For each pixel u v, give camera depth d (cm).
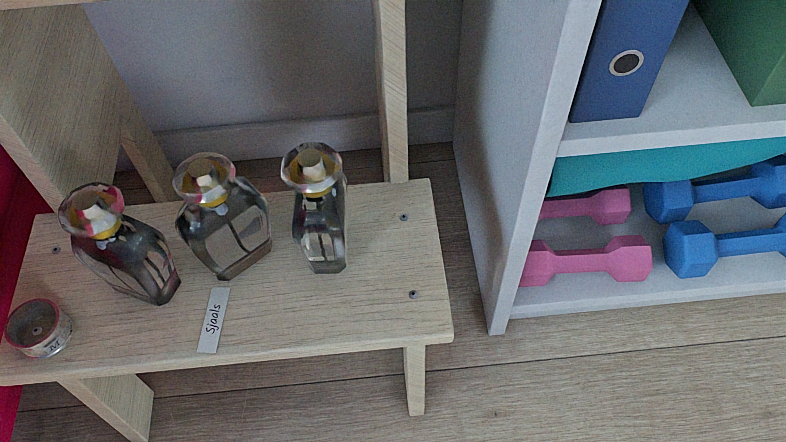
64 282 55.4
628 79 45.4
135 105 78.0
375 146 94.7
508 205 59.1
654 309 79.1
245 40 77.7
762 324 77.4
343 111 89.6
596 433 70.9
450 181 91.3
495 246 67.6
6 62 50.5
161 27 75.0
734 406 72.1
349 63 82.3
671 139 49.1
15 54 52.0
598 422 71.6
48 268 56.3
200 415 73.7
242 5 73.5
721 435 70.3
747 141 69.5
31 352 50.1
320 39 78.6
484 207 72.2
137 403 70.0
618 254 70.7
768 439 69.9
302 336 51.8
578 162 67.8
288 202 59.4
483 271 77.2
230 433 72.4
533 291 73.3
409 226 57.4
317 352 51.9
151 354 51.4
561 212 76.0
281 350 51.2
